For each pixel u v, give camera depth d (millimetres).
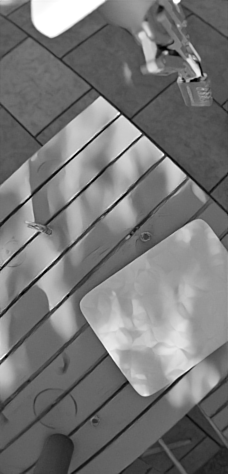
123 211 582
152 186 589
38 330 553
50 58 1419
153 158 596
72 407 535
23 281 565
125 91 1392
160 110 1379
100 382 541
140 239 575
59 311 558
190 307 524
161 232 577
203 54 1423
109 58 1418
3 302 560
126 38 1435
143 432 528
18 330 553
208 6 1470
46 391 539
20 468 517
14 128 1367
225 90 1395
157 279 531
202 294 527
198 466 1171
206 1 1476
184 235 541
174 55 261
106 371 544
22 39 1436
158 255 536
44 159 596
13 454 521
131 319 521
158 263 534
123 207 583
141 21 200
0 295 562
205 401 779
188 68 276
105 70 1408
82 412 534
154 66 226
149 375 510
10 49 1430
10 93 1394
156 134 1364
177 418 532
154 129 1367
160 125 1369
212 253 537
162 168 593
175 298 526
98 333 519
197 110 1379
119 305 525
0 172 1339
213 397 781
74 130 604
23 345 550
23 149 1353
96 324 521
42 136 1363
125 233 577
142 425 530
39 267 568
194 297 526
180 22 237
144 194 587
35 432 528
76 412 534
